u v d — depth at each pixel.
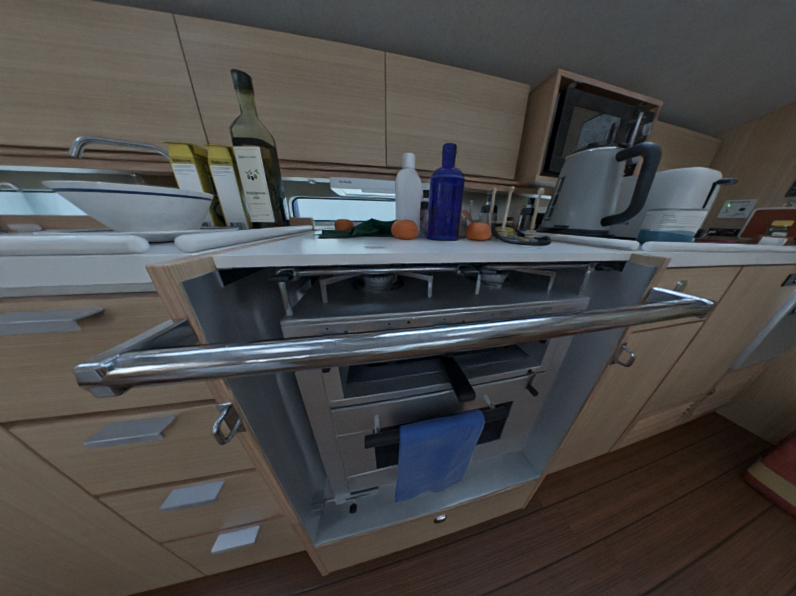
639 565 0.474
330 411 0.280
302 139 0.527
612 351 0.311
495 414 0.300
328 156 0.556
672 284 0.358
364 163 0.583
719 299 0.431
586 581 0.453
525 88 0.596
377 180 0.579
